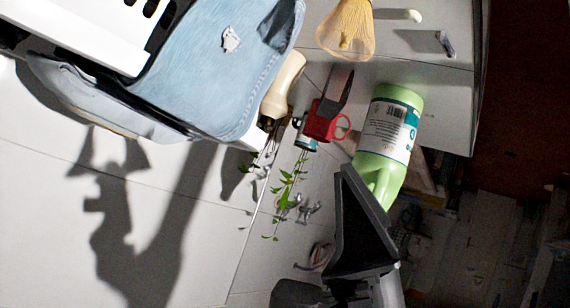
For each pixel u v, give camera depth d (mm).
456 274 5403
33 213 523
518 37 1481
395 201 3311
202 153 912
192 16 307
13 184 476
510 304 4688
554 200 3225
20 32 257
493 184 4885
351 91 762
